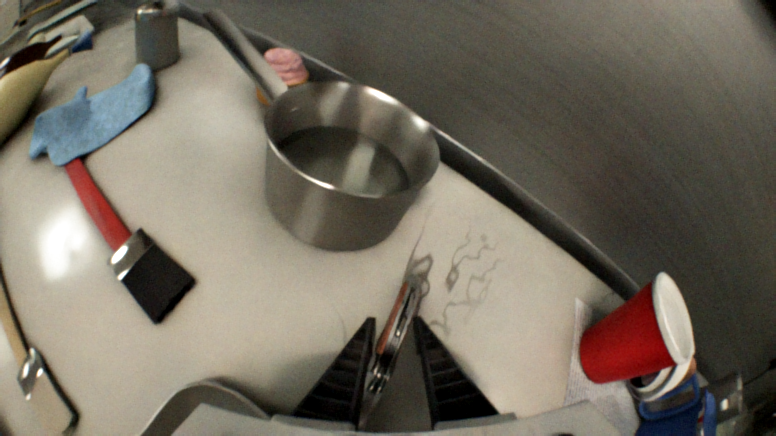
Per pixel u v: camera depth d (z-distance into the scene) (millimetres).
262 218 199
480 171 333
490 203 310
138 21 193
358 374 104
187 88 256
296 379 140
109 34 273
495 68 255
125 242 132
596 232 297
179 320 132
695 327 262
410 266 221
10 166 87
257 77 193
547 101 248
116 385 85
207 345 131
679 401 184
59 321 80
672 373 145
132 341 108
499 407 165
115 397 80
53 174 125
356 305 185
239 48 189
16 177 91
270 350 146
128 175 168
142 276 128
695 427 88
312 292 180
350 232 185
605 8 164
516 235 292
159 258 141
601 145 242
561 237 327
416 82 304
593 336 208
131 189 164
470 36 246
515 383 182
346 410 84
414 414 148
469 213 286
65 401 50
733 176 152
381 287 200
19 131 106
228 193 200
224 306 150
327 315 173
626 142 224
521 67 242
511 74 251
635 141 217
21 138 107
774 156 92
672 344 122
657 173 218
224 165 215
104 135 172
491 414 76
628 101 201
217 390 105
